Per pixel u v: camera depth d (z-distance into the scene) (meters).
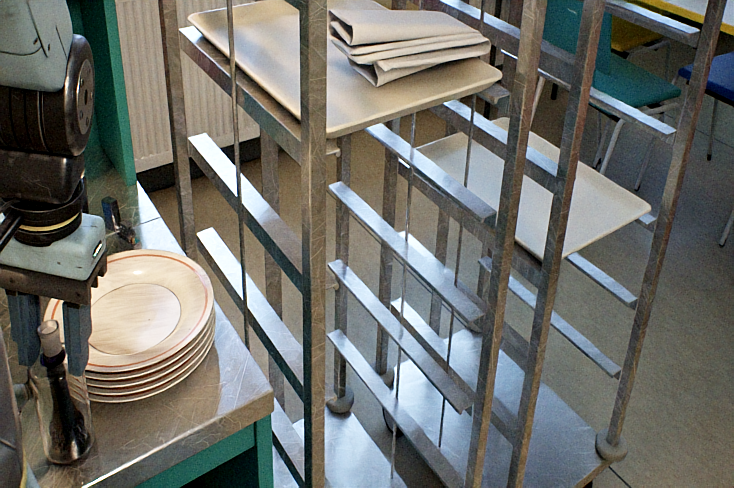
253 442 0.845
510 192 1.086
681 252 2.722
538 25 0.980
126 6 2.487
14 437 0.299
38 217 0.573
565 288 2.514
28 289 0.615
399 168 1.624
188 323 0.809
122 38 2.516
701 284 2.567
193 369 0.798
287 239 1.036
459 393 1.307
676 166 1.403
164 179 2.924
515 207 1.104
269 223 1.067
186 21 2.641
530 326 2.345
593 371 2.192
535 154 1.278
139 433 0.753
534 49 0.994
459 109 1.415
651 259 1.502
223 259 1.295
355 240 2.693
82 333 0.652
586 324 2.365
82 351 0.668
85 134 0.579
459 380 1.601
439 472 1.388
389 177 1.624
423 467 1.881
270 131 0.958
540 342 1.309
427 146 1.632
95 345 0.792
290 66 1.072
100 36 1.075
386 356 1.857
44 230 0.584
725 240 2.748
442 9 1.375
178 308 0.847
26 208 0.571
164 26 1.173
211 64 1.093
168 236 1.039
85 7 1.119
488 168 1.600
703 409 2.087
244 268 1.152
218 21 1.197
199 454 0.798
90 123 0.593
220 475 1.027
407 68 1.032
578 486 1.670
